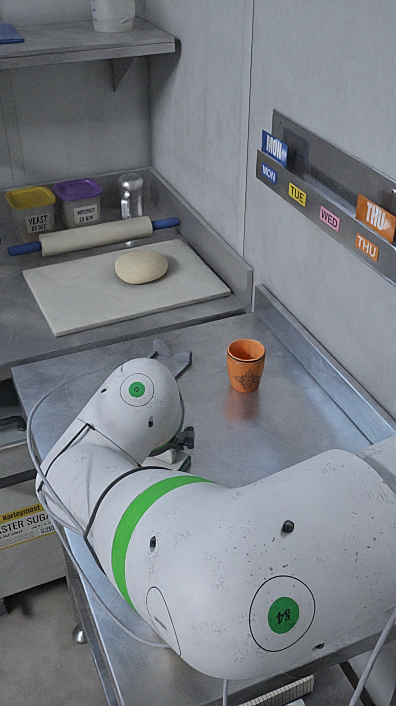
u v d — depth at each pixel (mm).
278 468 1216
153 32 1738
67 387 1399
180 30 1708
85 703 1793
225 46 1501
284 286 1497
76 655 1900
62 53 1619
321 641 477
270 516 478
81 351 1563
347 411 1321
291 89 1290
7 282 1777
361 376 1288
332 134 1199
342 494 495
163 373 896
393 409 1215
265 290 1566
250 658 447
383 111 1058
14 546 1832
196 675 913
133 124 2059
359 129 1124
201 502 512
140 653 938
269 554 458
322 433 1288
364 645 965
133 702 884
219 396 1375
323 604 463
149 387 884
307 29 1198
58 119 1968
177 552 475
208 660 451
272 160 1348
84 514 707
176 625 458
